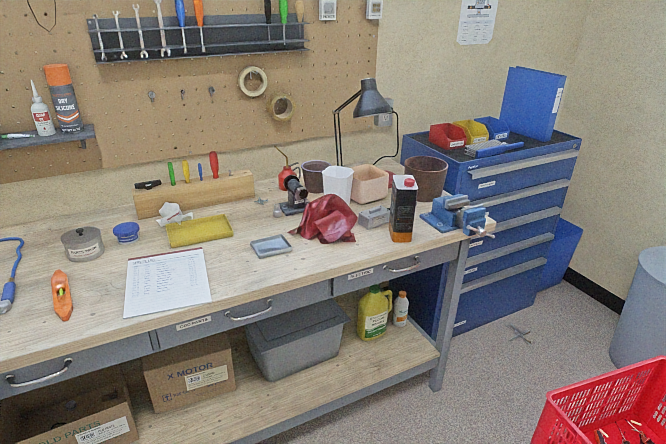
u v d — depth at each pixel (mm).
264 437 1644
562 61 2412
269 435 1652
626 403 2004
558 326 2443
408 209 1397
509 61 2239
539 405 1990
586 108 2451
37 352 1023
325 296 1446
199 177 1652
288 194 1638
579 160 2555
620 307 2515
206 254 1379
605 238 2514
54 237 1451
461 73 2134
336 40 1753
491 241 2134
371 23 1788
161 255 1361
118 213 1600
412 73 2008
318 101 1834
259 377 1794
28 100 1380
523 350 2283
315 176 1715
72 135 1380
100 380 1708
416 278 2267
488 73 2211
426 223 1572
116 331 1093
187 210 1626
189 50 1525
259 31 1602
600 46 2310
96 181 1599
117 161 1581
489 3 2028
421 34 1940
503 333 2390
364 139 2049
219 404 1679
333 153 2006
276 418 1630
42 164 1476
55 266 1310
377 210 1545
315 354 1813
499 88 2289
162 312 1143
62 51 1364
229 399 1699
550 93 1993
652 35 2083
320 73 1784
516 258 2298
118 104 1501
